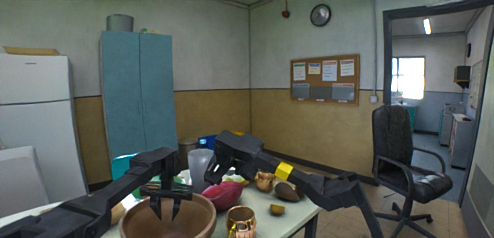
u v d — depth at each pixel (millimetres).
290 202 838
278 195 862
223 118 3554
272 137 3627
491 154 1140
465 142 2467
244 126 3907
